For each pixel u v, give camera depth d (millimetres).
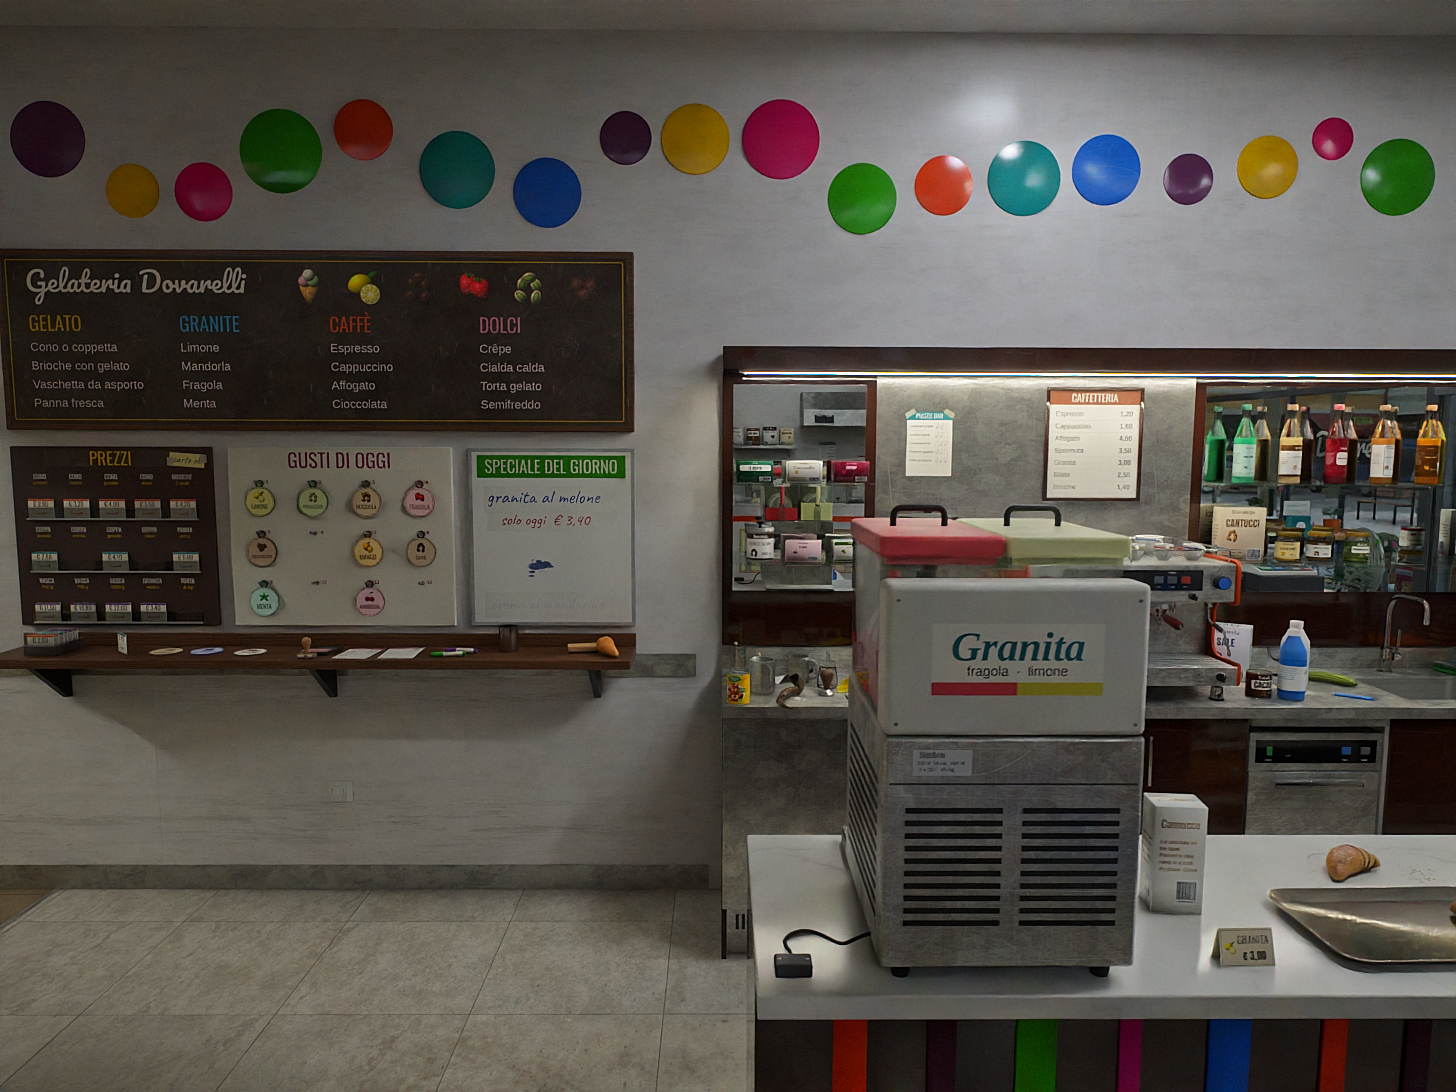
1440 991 1540
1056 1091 1653
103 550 3757
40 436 3733
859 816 1759
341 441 3744
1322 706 3287
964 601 1484
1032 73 3626
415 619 3794
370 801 3892
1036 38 3614
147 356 3672
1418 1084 1651
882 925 1538
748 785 3303
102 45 3588
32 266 3635
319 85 3609
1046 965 1547
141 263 3637
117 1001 3134
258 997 3159
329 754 3870
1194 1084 1654
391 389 3693
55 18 3518
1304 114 3650
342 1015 3062
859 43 3610
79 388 3682
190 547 3758
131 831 3896
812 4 3384
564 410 3706
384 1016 3058
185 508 3738
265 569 3769
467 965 3357
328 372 3684
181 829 3897
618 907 3778
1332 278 3713
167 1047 2898
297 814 3895
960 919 1536
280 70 3603
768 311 3707
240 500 3741
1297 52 3627
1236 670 3306
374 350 3677
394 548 3765
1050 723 1505
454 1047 2904
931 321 3716
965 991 1535
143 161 3632
